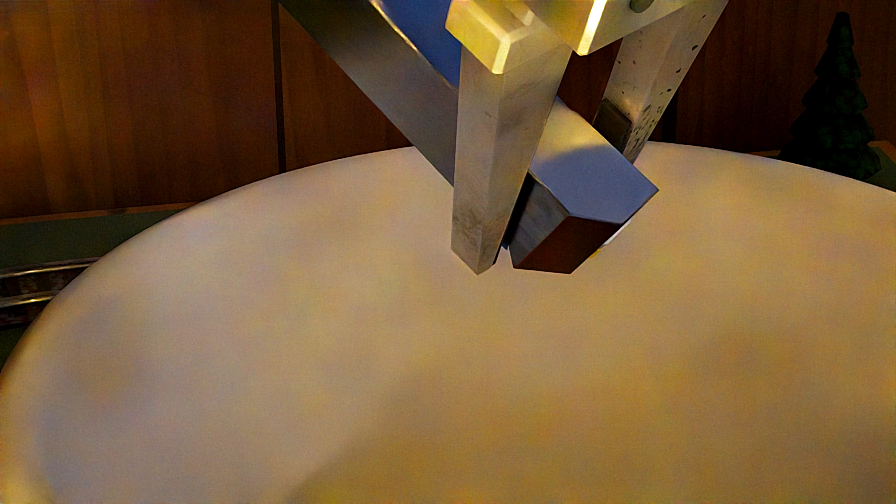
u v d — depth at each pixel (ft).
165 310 1.880
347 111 4.082
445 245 2.072
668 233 2.063
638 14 1.327
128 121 4.000
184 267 1.897
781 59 4.221
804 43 4.215
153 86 3.976
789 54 4.220
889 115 4.335
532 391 2.153
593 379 2.144
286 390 2.039
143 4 3.894
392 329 2.087
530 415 2.164
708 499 2.158
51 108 3.956
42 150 3.993
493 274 2.095
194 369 1.930
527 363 2.139
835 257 1.981
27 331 1.726
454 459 2.171
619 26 1.320
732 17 4.154
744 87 4.235
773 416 2.082
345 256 2.032
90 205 4.067
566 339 2.128
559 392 2.153
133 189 4.070
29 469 1.530
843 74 3.882
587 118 4.196
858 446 2.020
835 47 3.877
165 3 3.902
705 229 2.048
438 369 2.124
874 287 1.957
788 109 4.280
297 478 2.082
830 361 2.018
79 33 3.896
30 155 3.993
